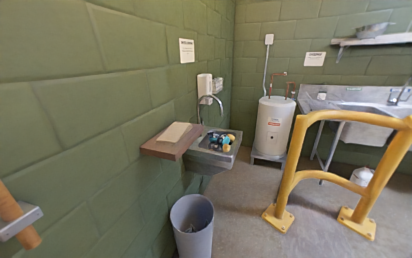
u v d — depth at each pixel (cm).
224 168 115.2
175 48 96.7
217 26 158.7
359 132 165.7
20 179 42.4
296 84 220.2
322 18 186.9
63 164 50.0
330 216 163.5
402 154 121.5
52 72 44.8
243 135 276.7
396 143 121.0
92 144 57.1
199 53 128.7
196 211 131.3
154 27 78.0
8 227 37.0
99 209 63.4
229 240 142.0
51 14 43.7
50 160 47.0
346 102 206.5
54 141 47.1
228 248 136.4
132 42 67.2
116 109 64.2
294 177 155.4
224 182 205.0
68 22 46.9
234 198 182.5
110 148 64.0
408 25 170.9
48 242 50.1
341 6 178.9
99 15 54.1
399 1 166.9
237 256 131.3
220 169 117.7
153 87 82.9
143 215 89.7
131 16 65.6
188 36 109.0
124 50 64.1
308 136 241.4
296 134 118.7
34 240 41.8
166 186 108.0
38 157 44.6
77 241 57.7
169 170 109.0
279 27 202.3
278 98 216.0
